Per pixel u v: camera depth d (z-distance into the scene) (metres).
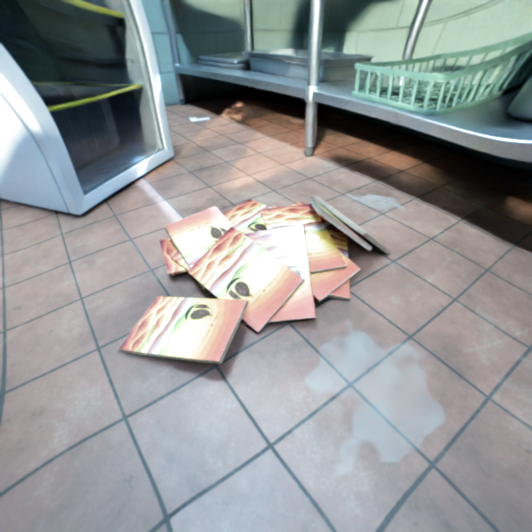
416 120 0.761
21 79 0.646
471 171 1.078
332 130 1.428
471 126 0.702
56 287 0.641
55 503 0.356
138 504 0.347
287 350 0.513
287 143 1.296
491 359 0.486
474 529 0.335
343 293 0.595
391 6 1.235
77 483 0.365
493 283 0.626
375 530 0.326
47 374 0.480
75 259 0.714
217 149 1.256
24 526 0.350
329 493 0.354
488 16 1.053
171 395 0.457
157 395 0.457
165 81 1.828
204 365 0.495
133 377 0.480
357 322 0.556
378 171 1.062
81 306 0.598
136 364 0.498
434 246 0.727
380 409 0.434
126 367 0.494
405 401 0.441
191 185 1.002
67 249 0.746
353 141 1.306
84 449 0.393
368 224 0.805
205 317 0.524
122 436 0.408
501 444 0.391
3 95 0.658
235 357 0.505
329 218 0.589
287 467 0.379
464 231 0.775
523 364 0.478
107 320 0.570
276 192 0.955
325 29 1.501
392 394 0.451
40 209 0.916
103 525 0.337
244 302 0.533
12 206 0.938
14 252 0.744
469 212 0.849
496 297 0.594
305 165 1.112
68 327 0.557
